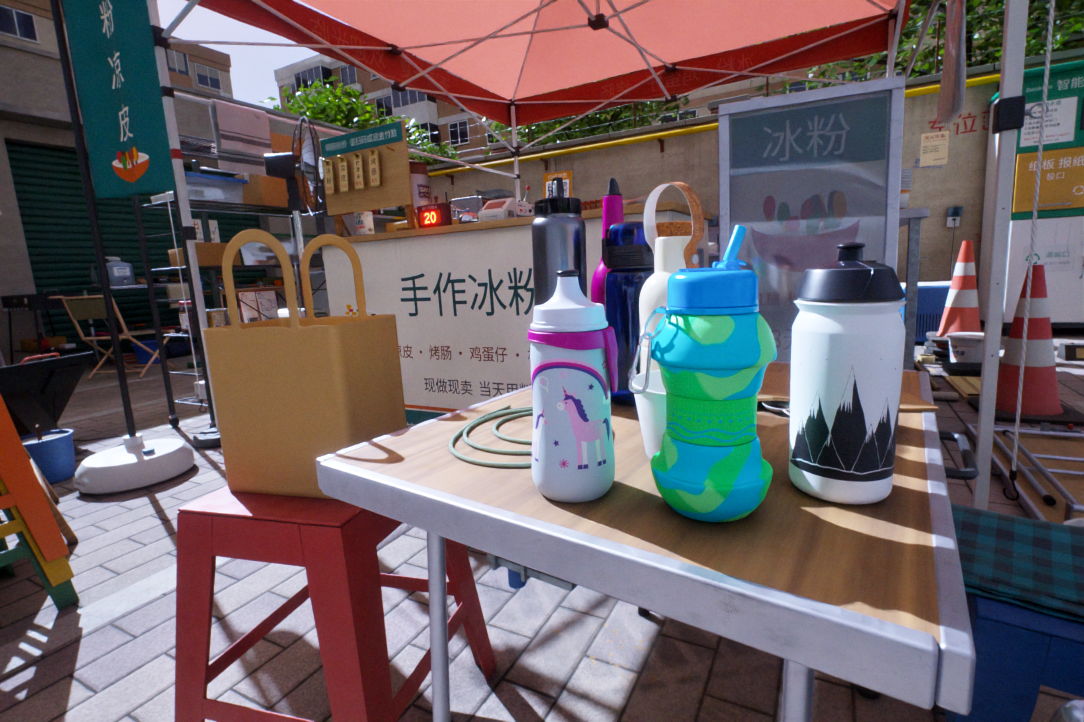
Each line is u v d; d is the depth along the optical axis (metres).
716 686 0.910
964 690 0.238
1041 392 2.164
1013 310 4.085
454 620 0.859
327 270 2.170
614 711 0.871
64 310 5.365
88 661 1.059
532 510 0.391
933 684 0.241
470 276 1.842
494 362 1.855
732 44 3.802
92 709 0.936
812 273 0.382
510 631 1.078
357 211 2.103
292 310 0.675
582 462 0.391
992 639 0.573
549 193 1.714
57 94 5.146
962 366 3.096
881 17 3.398
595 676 0.947
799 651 0.273
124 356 5.442
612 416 0.628
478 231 1.796
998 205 1.055
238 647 0.826
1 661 1.073
